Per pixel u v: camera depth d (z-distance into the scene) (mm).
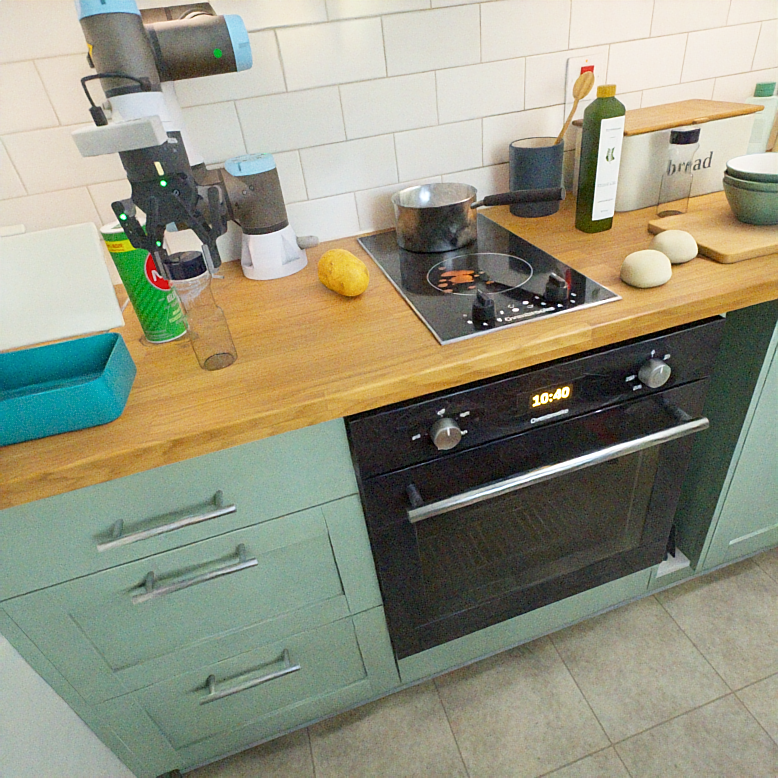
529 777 1079
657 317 764
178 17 803
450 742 1147
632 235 999
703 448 1117
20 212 976
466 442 775
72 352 744
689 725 1125
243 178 926
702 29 1181
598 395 808
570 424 823
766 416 1008
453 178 1186
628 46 1151
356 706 1225
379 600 943
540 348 728
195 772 1152
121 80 578
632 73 1185
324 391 676
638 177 1071
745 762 1061
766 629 1273
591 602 1176
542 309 782
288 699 1031
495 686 1232
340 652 1002
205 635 865
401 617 952
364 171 1121
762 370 932
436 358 713
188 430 638
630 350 779
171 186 645
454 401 728
